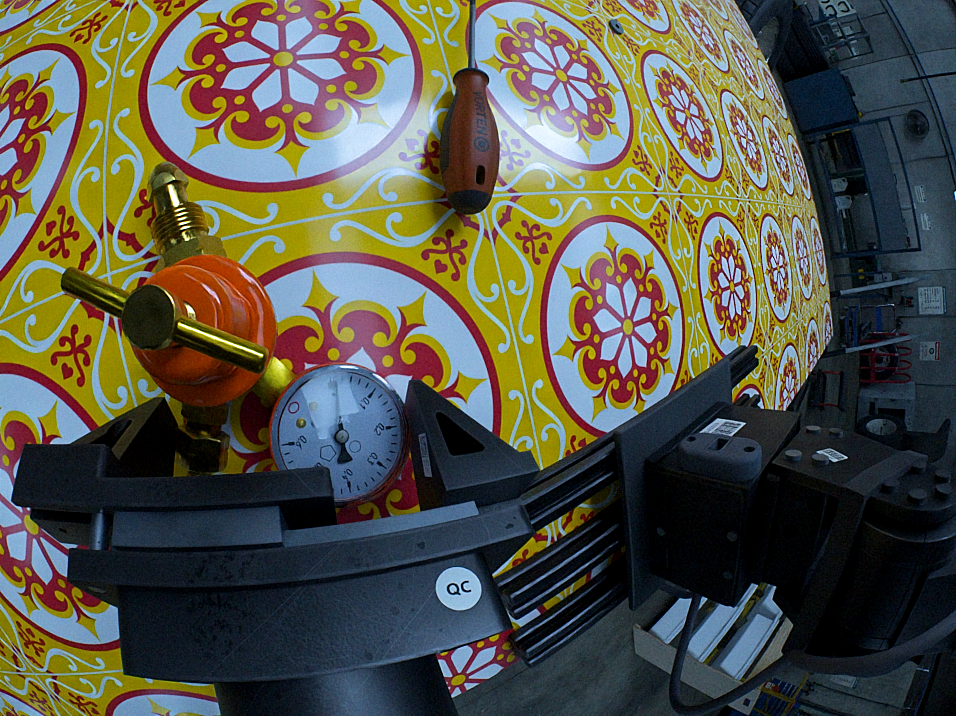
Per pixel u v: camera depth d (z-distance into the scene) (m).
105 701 0.072
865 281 4.919
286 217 0.137
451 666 0.173
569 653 1.341
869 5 2.593
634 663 1.613
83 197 0.091
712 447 0.174
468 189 0.152
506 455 0.121
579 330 0.210
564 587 0.183
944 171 3.005
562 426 0.205
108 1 0.072
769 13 0.851
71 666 0.066
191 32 0.104
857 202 5.330
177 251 0.098
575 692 1.389
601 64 0.228
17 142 0.063
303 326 0.142
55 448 0.051
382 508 0.157
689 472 0.176
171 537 0.055
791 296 0.416
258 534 0.063
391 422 0.134
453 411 0.130
